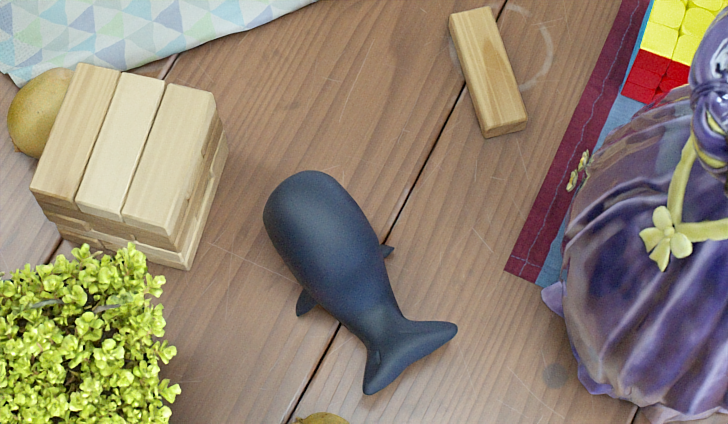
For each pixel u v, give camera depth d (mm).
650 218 411
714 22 368
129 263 484
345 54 652
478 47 625
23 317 504
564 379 546
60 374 457
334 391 563
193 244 599
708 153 346
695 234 385
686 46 560
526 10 648
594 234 465
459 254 587
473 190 602
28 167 649
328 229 535
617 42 628
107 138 566
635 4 638
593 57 627
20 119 616
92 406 460
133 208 546
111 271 480
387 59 647
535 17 645
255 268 600
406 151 618
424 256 589
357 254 537
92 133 568
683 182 390
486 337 563
